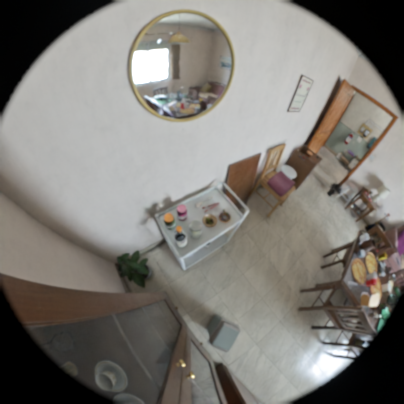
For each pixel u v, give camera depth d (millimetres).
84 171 569
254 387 750
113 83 383
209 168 1197
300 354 939
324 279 1502
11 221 314
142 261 1315
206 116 775
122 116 511
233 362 964
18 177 327
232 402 402
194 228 966
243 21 365
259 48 526
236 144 1154
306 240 1867
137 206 1012
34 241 432
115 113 481
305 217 2112
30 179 379
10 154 255
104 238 1022
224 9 295
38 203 470
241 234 1884
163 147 779
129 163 718
